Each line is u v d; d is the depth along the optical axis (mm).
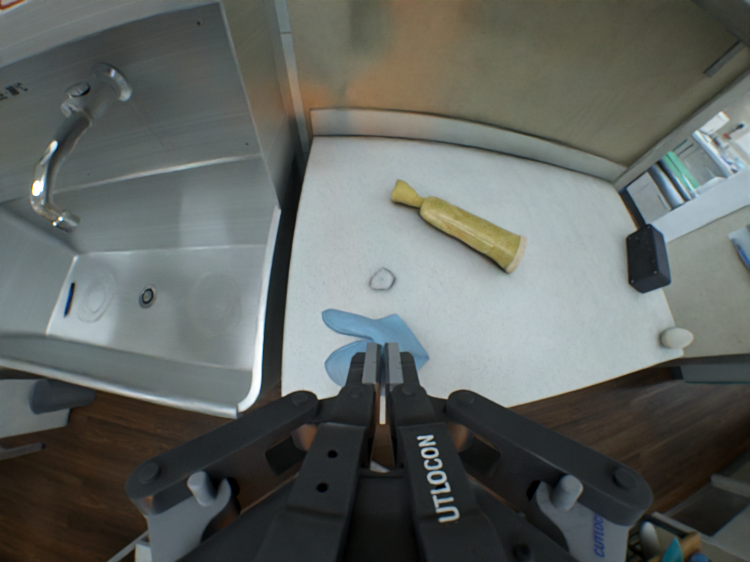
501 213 380
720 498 682
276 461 63
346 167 393
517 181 418
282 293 411
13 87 160
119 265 589
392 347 110
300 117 387
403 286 319
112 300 544
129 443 826
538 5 192
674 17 153
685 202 748
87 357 341
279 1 200
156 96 247
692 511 698
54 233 481
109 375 256
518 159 448
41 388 675
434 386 273
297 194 524
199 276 599
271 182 303
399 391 75
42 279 468
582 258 361
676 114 274
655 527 683
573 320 314
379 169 395
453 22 233
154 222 514
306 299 304
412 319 303
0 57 87
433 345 292
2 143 220
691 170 1120
